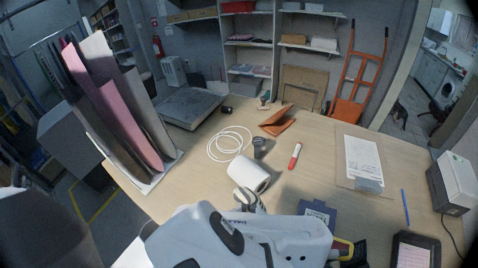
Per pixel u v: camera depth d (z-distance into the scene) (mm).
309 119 644
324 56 1514
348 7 1057
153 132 440
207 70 2555
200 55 2411
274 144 563
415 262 174
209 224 81
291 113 685
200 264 73
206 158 546
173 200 436
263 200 414
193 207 88
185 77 2845
